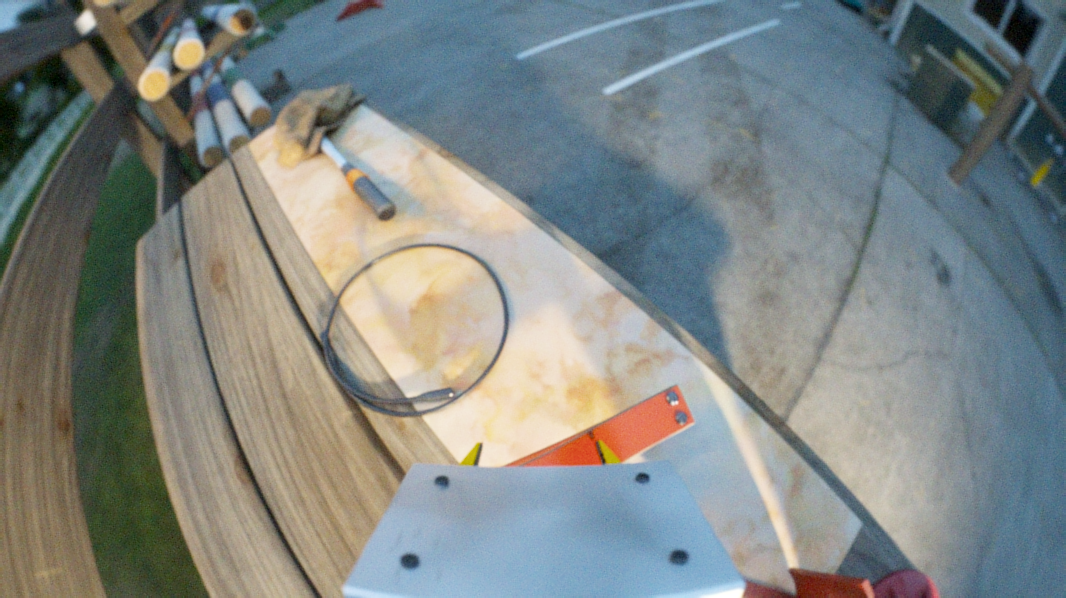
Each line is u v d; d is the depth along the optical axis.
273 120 1.822
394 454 0.299
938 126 1.576
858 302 0.959
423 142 0.488
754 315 0.981
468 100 1.602
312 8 3.473
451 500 0.127
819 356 0.897
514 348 0.332
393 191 0.442
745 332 0.960
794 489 0.246
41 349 0.198
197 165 1.132
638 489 0.128
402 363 0.334
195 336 0.375
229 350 0.360
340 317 0.365
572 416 0.300
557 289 0.356
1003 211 1.117
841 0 3.328
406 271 0.382
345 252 0.403
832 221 1.124
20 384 0.148
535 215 0.403
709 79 1.619
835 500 0.233
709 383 0.300
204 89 0.970
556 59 1.759
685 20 2.097
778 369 0.898
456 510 0.121
